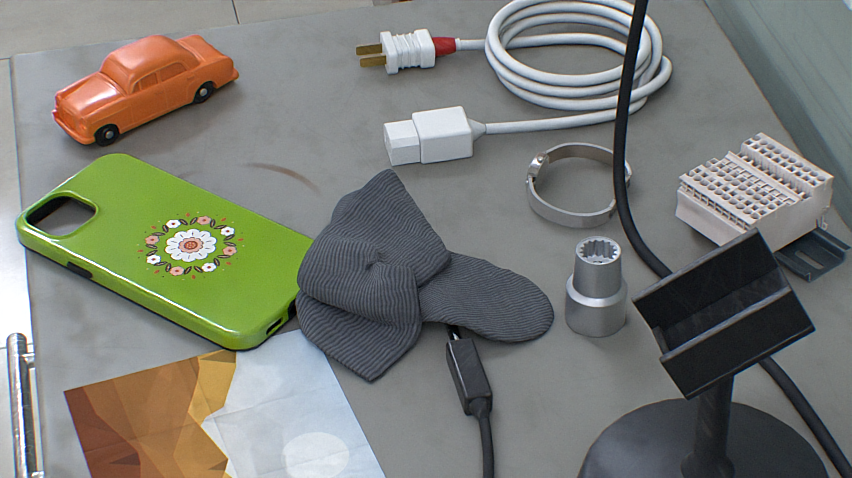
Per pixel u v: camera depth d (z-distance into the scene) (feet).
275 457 2.862
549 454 2.855
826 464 2.826
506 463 2.843
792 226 3.172
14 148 7.956
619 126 3.199
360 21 3.812
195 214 3.269
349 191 3.375
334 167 3.431
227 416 2.933
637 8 3.073
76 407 2.957
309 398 2.961
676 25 3.773
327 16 3.830
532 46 3.722
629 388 2.963
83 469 2.854
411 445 2.877
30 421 3.382
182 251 3.191
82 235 3.232
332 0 8.812
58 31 8.658
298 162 3.446
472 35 3.762
